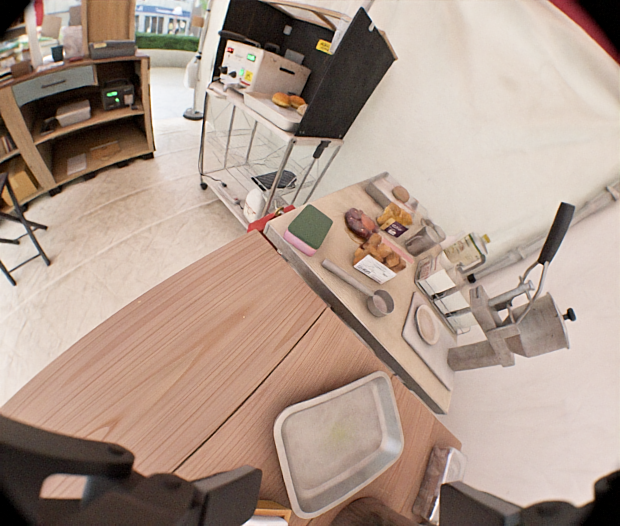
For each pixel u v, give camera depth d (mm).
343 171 960
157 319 166
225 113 1346
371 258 314
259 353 202
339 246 363
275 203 359
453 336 414
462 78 396
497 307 248
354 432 189
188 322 182
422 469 186
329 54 522
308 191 1174
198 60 1022
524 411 211
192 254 885
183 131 1345
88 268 566
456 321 408
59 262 481
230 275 234
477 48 289
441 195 733
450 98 480
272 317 232
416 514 131
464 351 310
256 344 206
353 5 368
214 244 974
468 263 539
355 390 222
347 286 319
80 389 87
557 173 314
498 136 433
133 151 895
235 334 200
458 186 659
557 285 323
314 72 610
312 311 263
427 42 378
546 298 161
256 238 282
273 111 468
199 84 1245
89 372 101
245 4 311
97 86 563
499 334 207
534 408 192
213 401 153
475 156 557
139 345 143
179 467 100
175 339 166
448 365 328
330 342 250
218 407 152
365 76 437
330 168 1004
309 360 224
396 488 157
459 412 380
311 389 204
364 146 819
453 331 414
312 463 150
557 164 302
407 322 334
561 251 348
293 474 135
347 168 935
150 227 827
